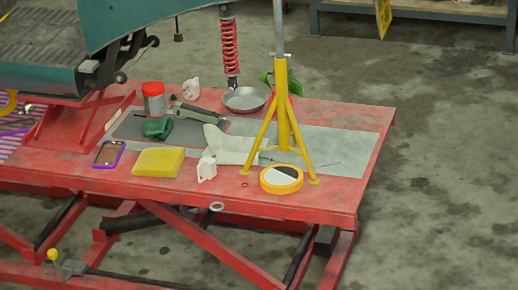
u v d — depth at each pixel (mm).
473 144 3955
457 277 3262
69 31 3137
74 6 5351
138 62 4734
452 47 4697
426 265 3324
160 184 2917
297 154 3017
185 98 3350
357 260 3368
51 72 2940
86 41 2891
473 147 3936
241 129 3160
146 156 3012
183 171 2970
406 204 3631
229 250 3128
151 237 3541
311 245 3388
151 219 3357
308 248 3374
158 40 3161
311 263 3368
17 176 3063
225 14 2791
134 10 2763
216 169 2925
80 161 3048
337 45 4777
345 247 3368
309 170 2868
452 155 3895
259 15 5121
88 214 3683
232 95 3318
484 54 4618
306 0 2697
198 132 3153
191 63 4695
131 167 3004
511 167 3800
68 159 3062
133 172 2956
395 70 4528
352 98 4326
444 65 4545
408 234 3476
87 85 3034
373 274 3300
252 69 4609
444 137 4012
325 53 4711
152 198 2941
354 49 4731
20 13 3280
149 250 3477
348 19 5023
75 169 3011
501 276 3253
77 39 3082
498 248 3380
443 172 3796
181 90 3405
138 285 3245
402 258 3364
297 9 5160
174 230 3570
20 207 3744
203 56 4751
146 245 3502
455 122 4108
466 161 3853
